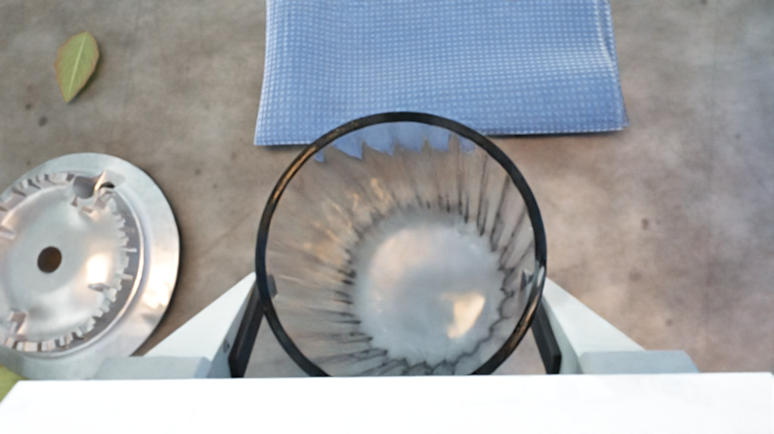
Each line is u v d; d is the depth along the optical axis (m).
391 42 0.238
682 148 0.218
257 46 0.253
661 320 0.206
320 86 0.231
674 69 0.225
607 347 0.105
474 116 0.216
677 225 0.212
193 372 0.095
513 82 0.219
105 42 0.265
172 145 0.249
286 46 0.237
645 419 0.072
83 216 0.227
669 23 0.229
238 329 0.120
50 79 0.265
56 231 0.225
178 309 0.233
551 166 0.224
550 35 0.229
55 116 0.260
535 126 0.213
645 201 0.216
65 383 0.078
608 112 0.209
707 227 0.211
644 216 0.215
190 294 0.233
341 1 0.245
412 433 0.070
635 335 0.206
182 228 0.240
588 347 0.105
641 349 0.104
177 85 0.255
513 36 0.231
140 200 0.231
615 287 0.211
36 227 0.227
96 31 0.267
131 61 0.261
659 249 0.211
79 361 0.221
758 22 0.224
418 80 0.228
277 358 0.223
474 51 0.230
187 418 0.073
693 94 0.222
